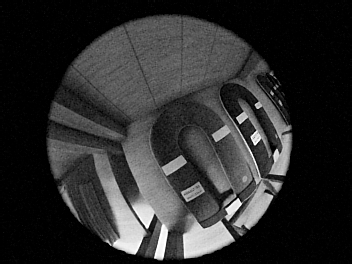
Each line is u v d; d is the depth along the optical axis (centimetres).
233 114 25.3
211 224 15.7
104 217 21.1
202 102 31.9
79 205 15.1
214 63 23.0
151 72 18.9
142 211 40.8
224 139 22.9
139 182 26.2
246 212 30.4
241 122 23.7
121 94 20.3
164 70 20.1
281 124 23.6
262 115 23.3
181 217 21.2
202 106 26.8
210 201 18.5
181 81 27.4
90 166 29.7
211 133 24.4
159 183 25.5
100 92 15.4
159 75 21.1
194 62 20.6
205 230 32.0
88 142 21.5
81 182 27.7
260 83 29.9
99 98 16.6
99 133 19.6
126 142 30.7
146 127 31.3
